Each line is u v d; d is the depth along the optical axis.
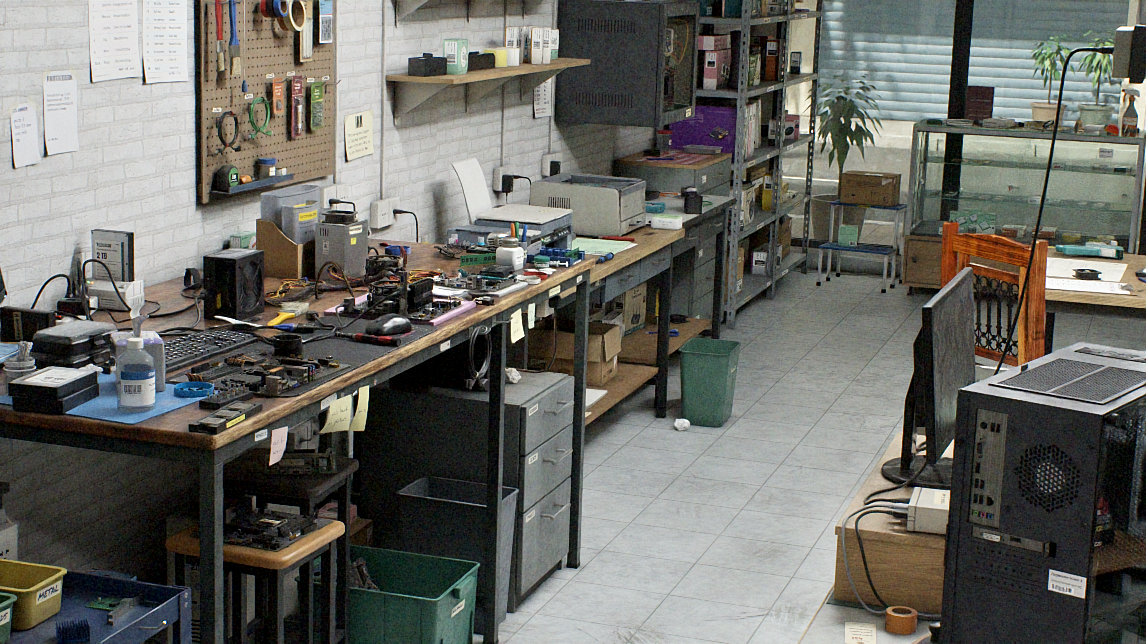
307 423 5.618
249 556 3.791
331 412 3.749
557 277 5.011
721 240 8.140
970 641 2.489
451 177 6.567
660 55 7.369
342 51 5.635
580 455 5.399
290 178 5.206
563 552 5.395
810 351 8.600
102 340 3.780
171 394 3.557
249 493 4.276
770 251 9.831
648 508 6.086
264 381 3.625
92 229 4.434
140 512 4.768
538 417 5.061
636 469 6.540
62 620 3.093
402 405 5.079
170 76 4.698
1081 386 2.477
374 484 5.152
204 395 3.547
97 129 4.415
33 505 4.312
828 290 10.196
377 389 5.096
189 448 3.316
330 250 4.809
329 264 4.817
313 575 4.697
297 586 4.624
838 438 7.057
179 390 3.541
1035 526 2.408
